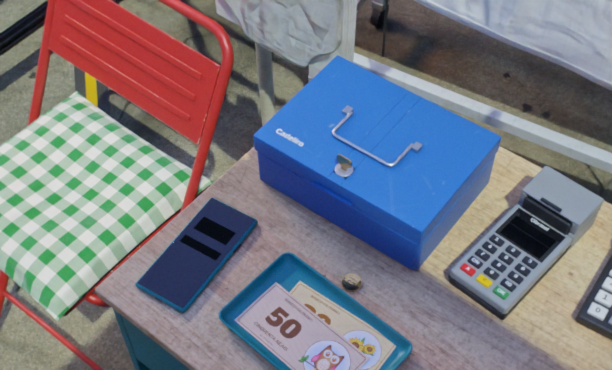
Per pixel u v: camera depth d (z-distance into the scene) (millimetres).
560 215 1064
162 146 2337
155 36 1501
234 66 2519
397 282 1066
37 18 2330
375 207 1031
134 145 1634
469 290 1045
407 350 1000
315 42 1304
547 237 1065
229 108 2418
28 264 1480
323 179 1063
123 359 1955
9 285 2081
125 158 1610
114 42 1559
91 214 1535
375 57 2528
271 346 1010
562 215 1059
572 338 1016
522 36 1096
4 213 1539
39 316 2028
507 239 1065
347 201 1059
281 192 1153
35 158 1617
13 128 2387
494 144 1082
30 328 2009
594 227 1111
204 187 1611
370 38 2578
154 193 1564
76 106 1704
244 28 1406
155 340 1037
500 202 1138
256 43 1525
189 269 1074
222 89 1447
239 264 1087
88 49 1599
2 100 2451
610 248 1091
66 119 1673
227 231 1107
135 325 1053
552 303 1045
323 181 1066
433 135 1093
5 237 1512
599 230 1108
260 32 1383
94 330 2001
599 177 2239
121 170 1593
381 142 1088
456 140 1087
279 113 1122
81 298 1511
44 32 1649
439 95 2145
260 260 1090
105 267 1501
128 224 1529
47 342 1986
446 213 1055
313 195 1104
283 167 1105
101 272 1497
